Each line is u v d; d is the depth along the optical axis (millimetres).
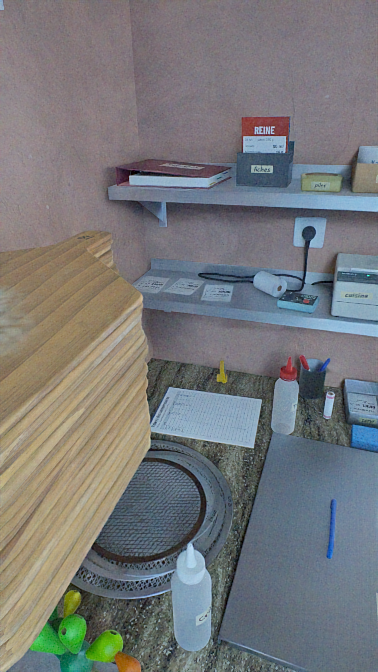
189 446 1115
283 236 1200
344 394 1278
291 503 924
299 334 1320
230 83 1070
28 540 307
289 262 1229
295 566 796
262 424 1187
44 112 818
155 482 987
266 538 850
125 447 443
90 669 551
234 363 1446
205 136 1146
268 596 747
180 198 1005
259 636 690
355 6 924
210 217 1243
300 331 1315
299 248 1201
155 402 1287
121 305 420
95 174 1019
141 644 700
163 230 1309
